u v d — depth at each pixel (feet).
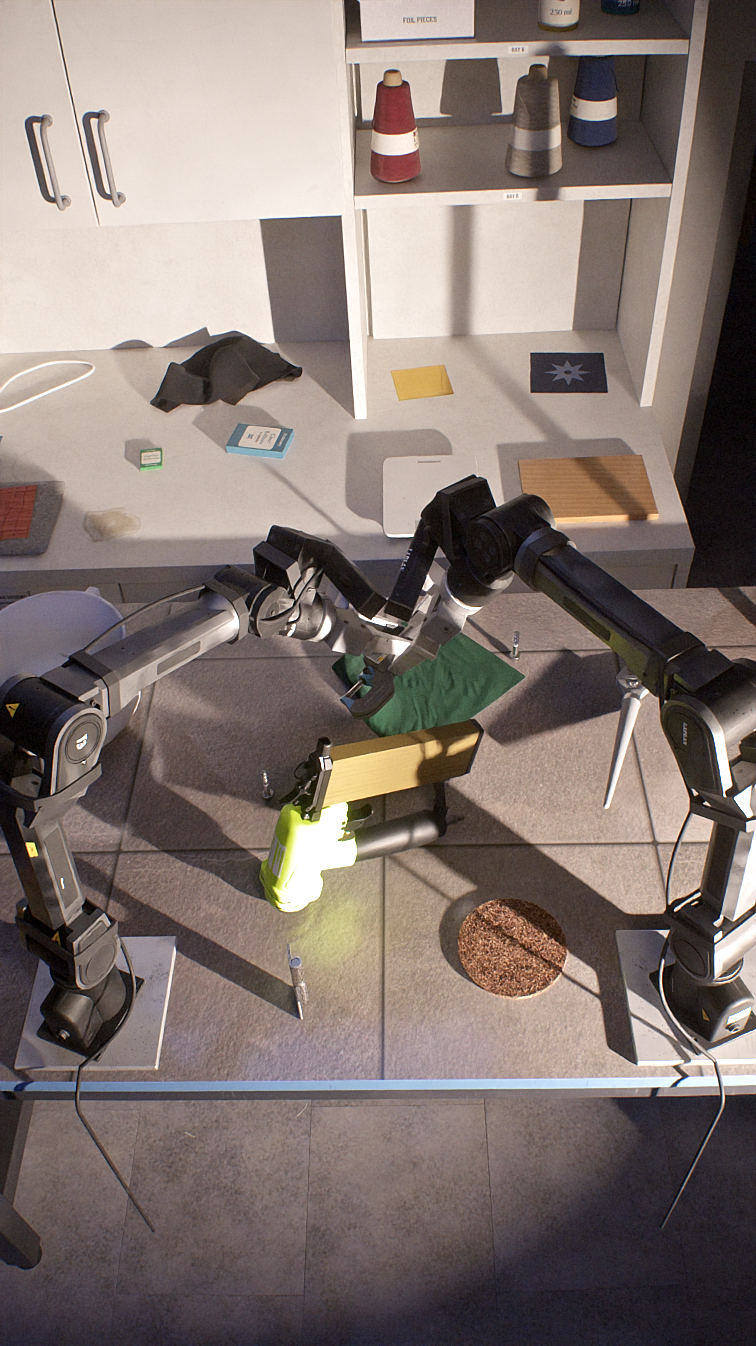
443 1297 5.510
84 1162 6.076
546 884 4.226
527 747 4.706
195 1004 3.949
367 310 7.338
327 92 5.344
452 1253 5.660
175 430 6.766
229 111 5.409
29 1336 5.433
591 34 5.284
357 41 5.335
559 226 6.858
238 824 4.493
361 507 6.149
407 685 4.989
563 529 5.927
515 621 5.256
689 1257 5.573
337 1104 6.244
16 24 5.088
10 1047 3.866
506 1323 5.405
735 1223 5.676
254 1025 3.882
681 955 3.554
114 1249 5.742
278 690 5.011
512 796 4.527
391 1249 5.689
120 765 4.744
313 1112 6.218
